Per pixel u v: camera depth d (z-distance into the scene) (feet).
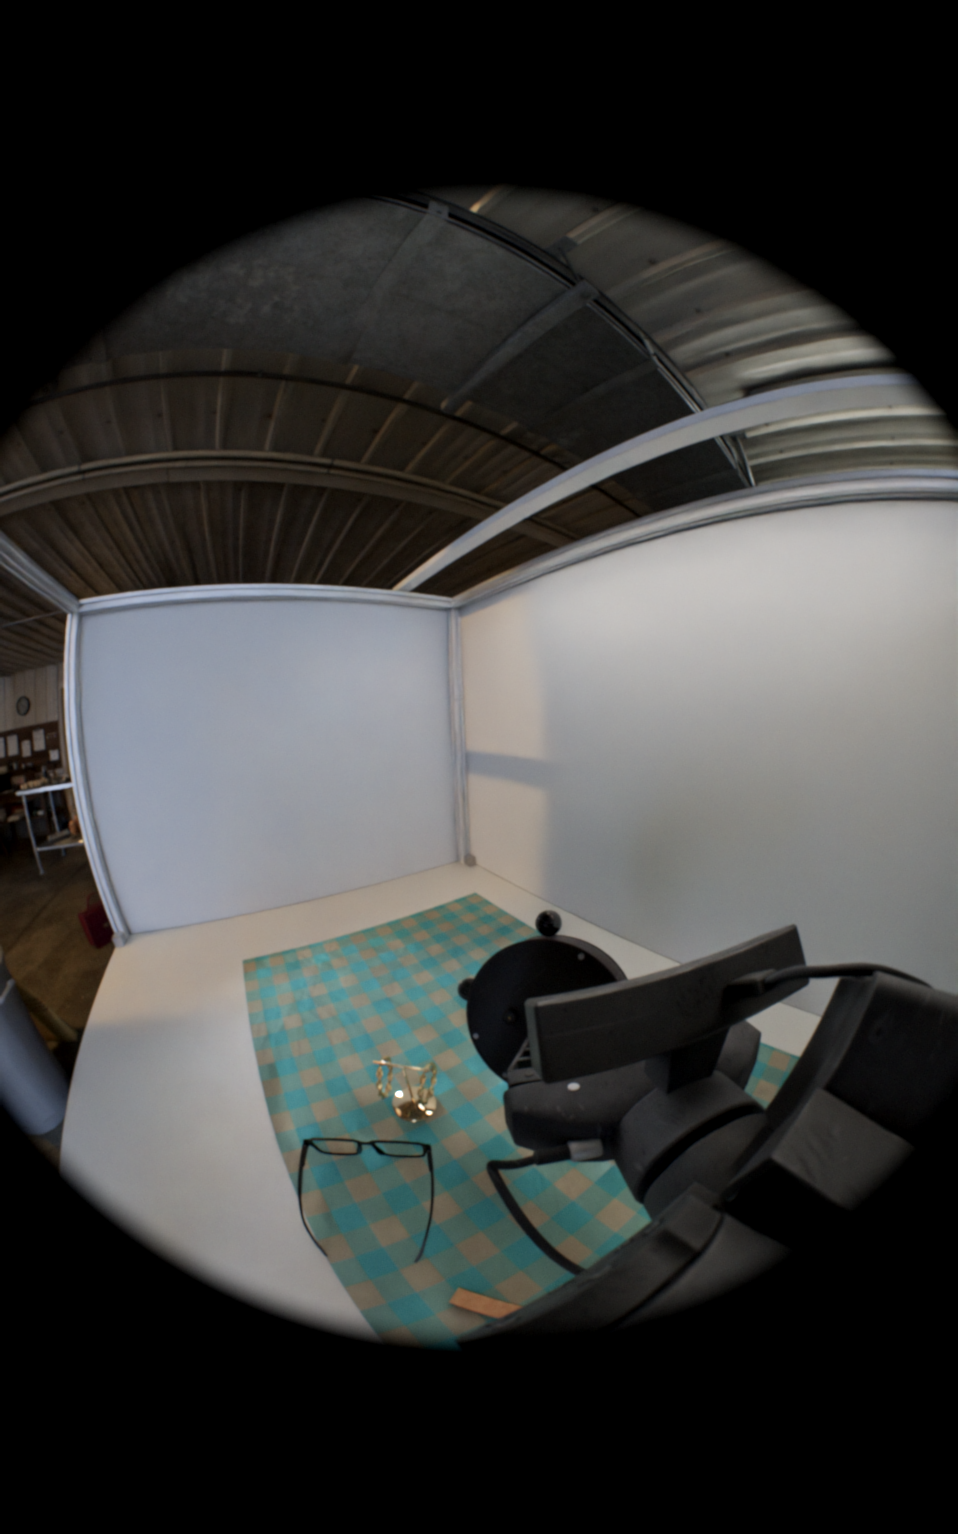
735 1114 0.222
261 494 4.385
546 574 2.311
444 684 3.323
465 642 3.220
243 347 1.007
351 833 2.944
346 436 3.420
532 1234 0.181
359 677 2.843
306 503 5.060
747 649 1.349
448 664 3.323
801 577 1.042
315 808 2.741
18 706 7.285
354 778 2.917
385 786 3.090
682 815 1.760
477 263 0.688
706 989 0.326
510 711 2.837
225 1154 0.591
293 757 2.598
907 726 0.758
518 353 1.509
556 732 2.467
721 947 1.563
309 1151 0.729
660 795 1.865
